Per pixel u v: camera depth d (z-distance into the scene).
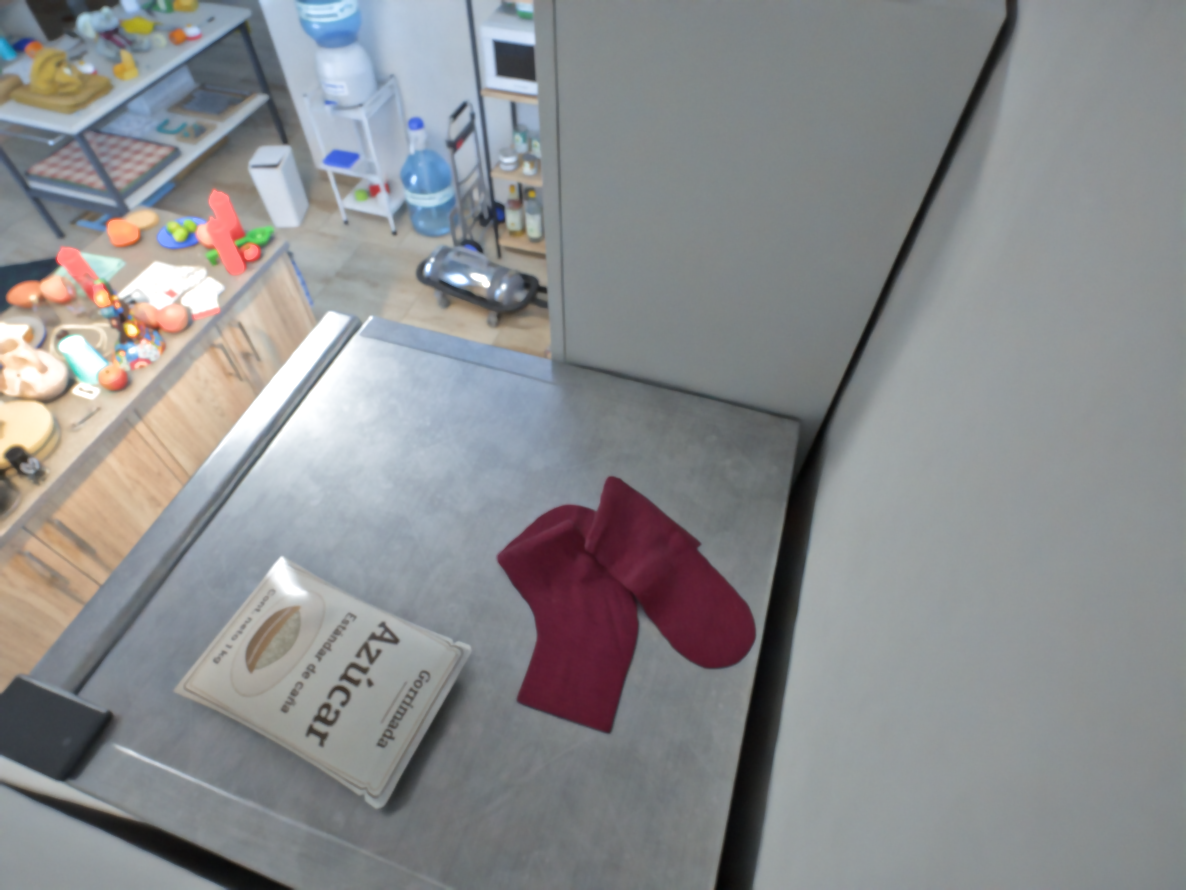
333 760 0.530
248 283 2.118
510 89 2.842
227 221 2.136
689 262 0.670
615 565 0.659
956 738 0.254
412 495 0.718
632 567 0.657
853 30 0.475
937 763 0.264
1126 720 0.166
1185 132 0.212
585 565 0.658
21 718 0.574
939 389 0.395
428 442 0.760
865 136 0.525
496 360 0.835
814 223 0.595
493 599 0.646
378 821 0.535
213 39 3.532
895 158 0.531
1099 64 0.292
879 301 0.674
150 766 0.561
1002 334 0.319
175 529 0.701
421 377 0.820
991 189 0.400
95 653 0.626
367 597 0.649
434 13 3.047
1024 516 0.248
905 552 0.375
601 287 0.733
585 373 0.820
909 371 0.477
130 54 3.196
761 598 0.644
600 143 0.604
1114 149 0.257
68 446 1.726
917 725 0.293
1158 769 0.152
